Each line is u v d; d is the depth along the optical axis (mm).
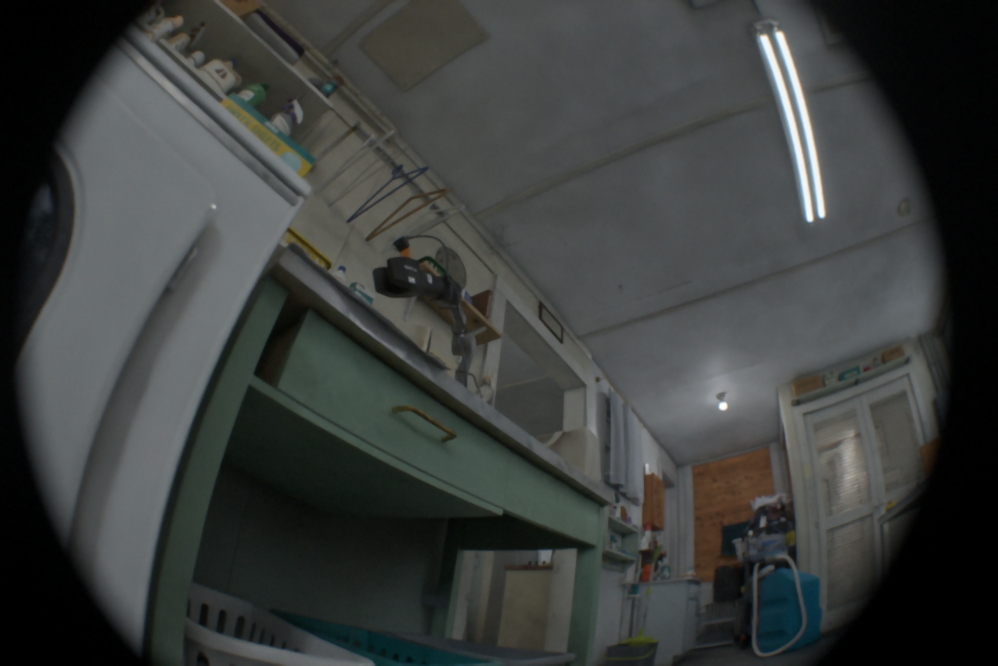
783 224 1954
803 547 2331
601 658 2196
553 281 2638
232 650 330
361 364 644
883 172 1415
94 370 207
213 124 367
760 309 2535
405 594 1262
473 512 823
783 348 2821
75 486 168
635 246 2318
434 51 1550
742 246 2156
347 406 600
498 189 2147
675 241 2235
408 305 1716
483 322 1874
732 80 1401
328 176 1525
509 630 2323
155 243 272
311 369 566
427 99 1761
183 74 326
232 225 378
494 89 1691
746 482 4178
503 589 3907
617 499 2790
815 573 2106
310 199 1425
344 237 1526
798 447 2838
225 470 930
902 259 1808
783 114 1406
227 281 362
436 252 1980
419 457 687
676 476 4749
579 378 2913
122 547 202
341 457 648
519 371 3499
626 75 1529
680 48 1355
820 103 1303
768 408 3578
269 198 425
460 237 2170
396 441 657
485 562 3923
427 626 1277
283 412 535
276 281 551
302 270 555
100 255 224
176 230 291
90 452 206
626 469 3075
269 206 423
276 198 433
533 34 1446
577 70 1557
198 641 307
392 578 1248
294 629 619
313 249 1219
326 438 586
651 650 1961
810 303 2384
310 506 1110
